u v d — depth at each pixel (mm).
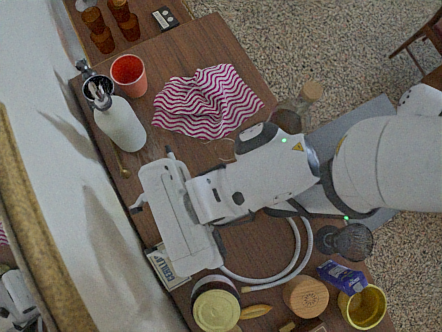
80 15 1095
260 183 445
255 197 456
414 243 1544
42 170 387
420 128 274
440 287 1497
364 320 633
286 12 1777
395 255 1536
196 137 769
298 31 1754
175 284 695
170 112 772
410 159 273
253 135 508
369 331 688
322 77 1703
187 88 778
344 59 1723
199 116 778
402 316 1478
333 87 1693
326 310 701
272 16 1771
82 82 800
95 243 450
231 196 458
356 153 330
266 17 1770
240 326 698
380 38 1751
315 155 465
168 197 523
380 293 622
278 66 1714
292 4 1788
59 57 846
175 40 817
